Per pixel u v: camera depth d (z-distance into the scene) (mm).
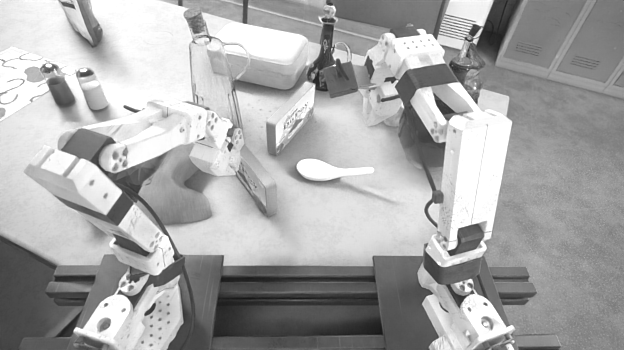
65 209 619
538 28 2160
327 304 527
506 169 1786
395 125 785
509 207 1632
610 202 1678
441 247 410
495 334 388
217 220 619
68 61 905
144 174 671
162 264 411
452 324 447
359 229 620
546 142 1930
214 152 479
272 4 2703
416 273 519
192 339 448
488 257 1460
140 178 663
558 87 2273
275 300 516
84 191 279
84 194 280
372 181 692
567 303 1348
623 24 1985
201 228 607
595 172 1800
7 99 798
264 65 827
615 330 1291
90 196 286
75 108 790
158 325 442
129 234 344
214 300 480
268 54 826
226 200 647
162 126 360
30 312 774
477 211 387
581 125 2037
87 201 288
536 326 1287
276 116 680
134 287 408
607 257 1485
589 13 2017
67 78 858
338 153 736
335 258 582
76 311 782
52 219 605
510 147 1892
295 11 2664
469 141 345
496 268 537
